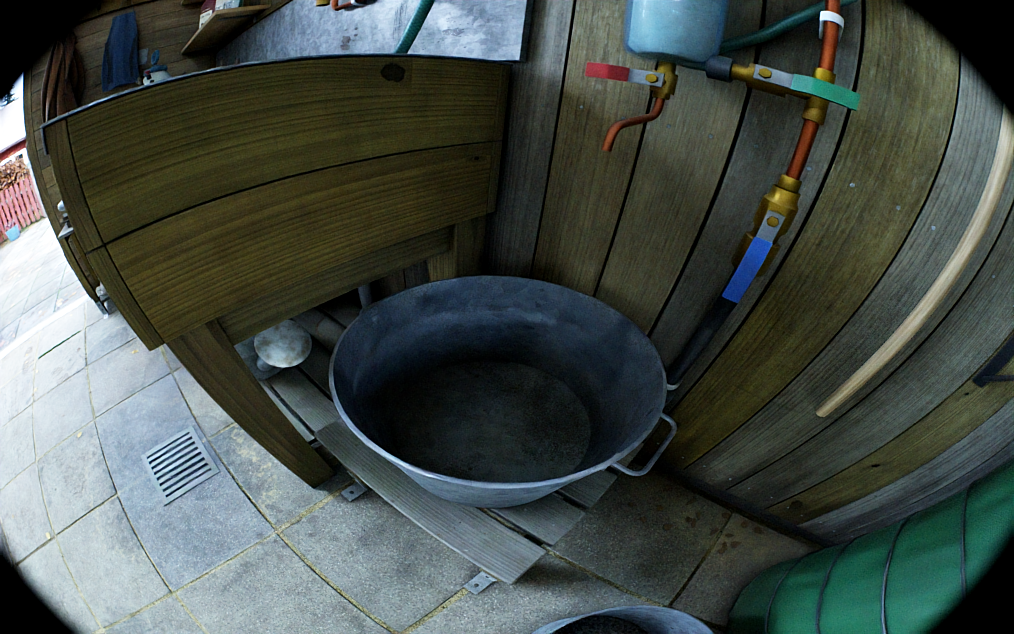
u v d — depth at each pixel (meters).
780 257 0.380
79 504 0.442
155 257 0.246
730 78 0.231
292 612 0.431
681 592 0.520
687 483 0.763
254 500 0.631
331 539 0.593
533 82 0.424
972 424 0.233
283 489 0.669
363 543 0.598
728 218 0.397
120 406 0.740
